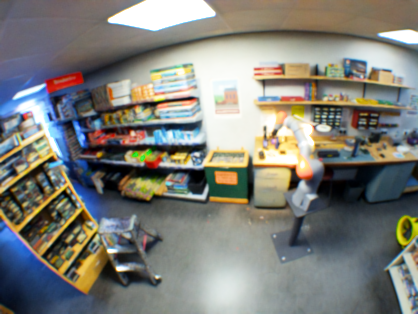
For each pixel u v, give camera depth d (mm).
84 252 1412
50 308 762
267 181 2099
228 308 1189
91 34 831
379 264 1150
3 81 626
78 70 1914
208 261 1714
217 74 2242
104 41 1103
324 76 1889
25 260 1187
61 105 2265
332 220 1944
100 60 1835
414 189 1713
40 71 1030
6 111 1945
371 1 545
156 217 2399
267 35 1872
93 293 1174
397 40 1181
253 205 2481
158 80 2031
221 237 2021
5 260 960
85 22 618
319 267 1412
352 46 1645
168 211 2512
